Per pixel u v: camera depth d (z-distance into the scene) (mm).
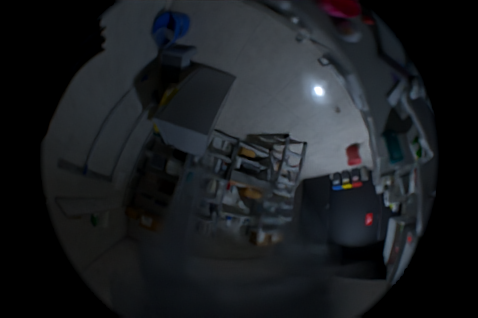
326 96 937
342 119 1102
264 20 434
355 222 1633
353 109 880
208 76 925
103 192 596
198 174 61
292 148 2133
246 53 783
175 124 676
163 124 692
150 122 1419
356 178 1905
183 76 1102
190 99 775
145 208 1470
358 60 98
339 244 1720
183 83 798
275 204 64
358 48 70
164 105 681
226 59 873
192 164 2117
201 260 1530
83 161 295
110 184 735
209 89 872
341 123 1168
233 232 2077
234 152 2101
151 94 1042
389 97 95
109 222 646
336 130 1322
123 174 1018
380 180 565
